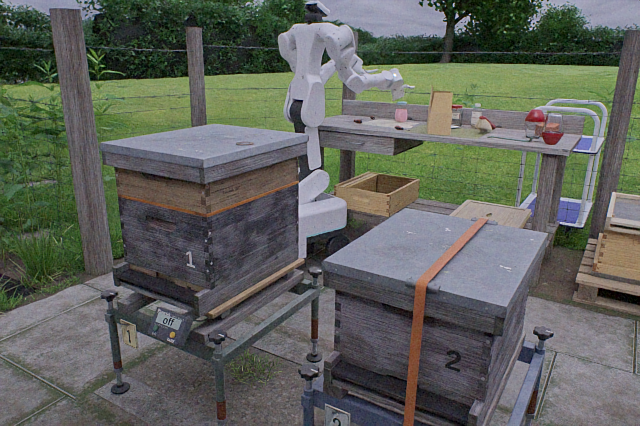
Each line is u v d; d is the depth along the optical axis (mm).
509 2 40197
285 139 1799
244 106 11088
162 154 1551
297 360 2190
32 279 2782
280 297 2750
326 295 2781
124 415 1858
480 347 1188
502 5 40186
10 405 1905
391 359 1330
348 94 4081
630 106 3117
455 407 1237
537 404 1944
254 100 12164
